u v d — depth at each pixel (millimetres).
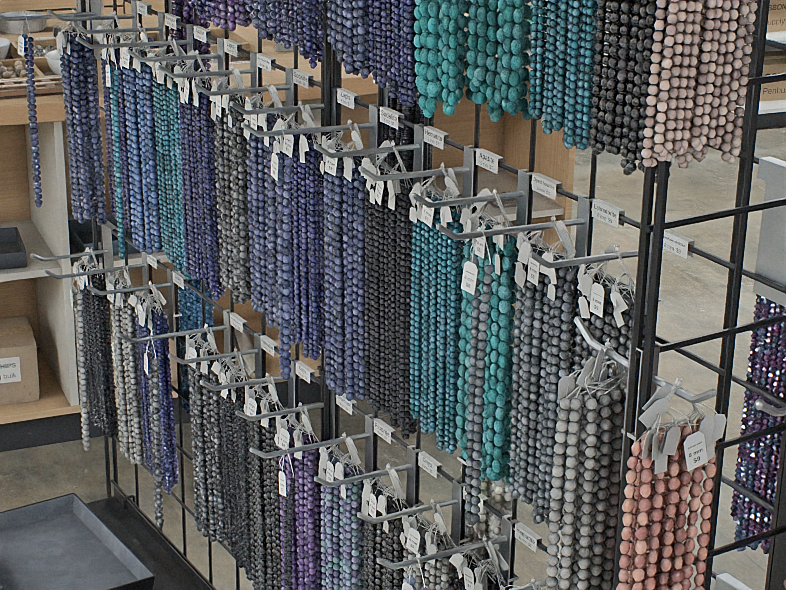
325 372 1581
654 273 901
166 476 1956
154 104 1772
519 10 1159
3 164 4100
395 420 1432
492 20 1187
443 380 1360
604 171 6321
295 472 1618
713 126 861
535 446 1253
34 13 4400
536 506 1257
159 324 1878
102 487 3836
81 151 1968
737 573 3517
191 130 1708
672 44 824
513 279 1248
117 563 2030
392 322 1394
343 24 1391
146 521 2111
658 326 4835
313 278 1506
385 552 1489
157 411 1767
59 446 4033
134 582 1945
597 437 977
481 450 1308
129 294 1946
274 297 1600
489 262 1246
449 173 1297
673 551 947
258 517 1713
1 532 2098
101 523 2080
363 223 1436
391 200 1351
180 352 1982
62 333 3953
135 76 1813
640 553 929
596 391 969
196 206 1717
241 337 4310
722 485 3896
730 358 973
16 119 3622
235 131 1600
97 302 2043
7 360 3938
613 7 1063
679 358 4612
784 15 6884
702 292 5106
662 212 888
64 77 1971
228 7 1576
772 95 7004
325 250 1539
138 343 1945
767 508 1077
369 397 1469
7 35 4278
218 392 1768
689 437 911
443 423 1375
